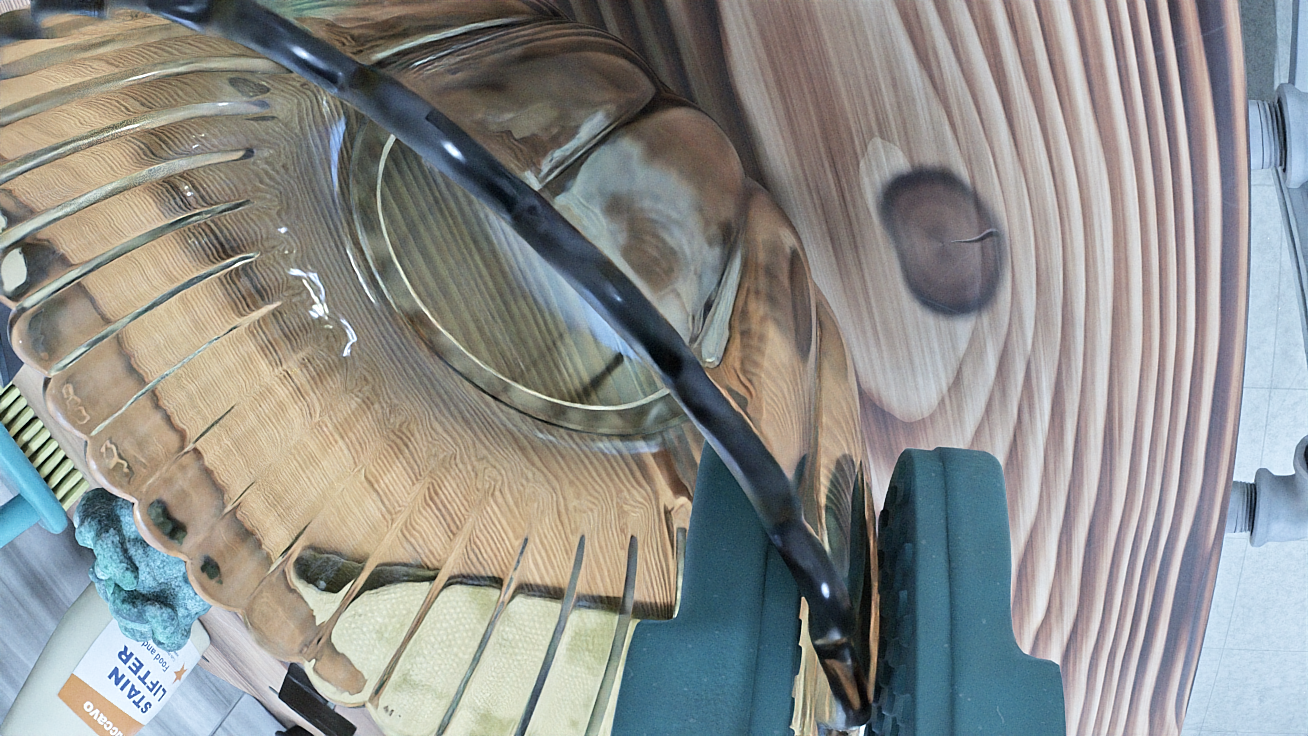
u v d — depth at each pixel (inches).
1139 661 6.23
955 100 4.29
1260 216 36.12
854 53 4.38
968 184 4.56
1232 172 3.79
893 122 4.53
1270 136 6.98
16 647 18.56
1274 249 36.67
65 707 15.42
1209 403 4.63
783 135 4.87
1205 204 3.96
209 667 22.49
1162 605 5.76
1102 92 3.89
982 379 5.30
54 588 19.78
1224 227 3.98
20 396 15.39
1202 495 5.04
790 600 3.19
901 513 3.74
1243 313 4.23
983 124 4.30
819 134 4.77
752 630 3.07
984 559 3.31
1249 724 57.57
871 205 4.91
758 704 2.89
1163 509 5.25
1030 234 4.57
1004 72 4.08
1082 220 4.37
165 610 13.68
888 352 5.50
